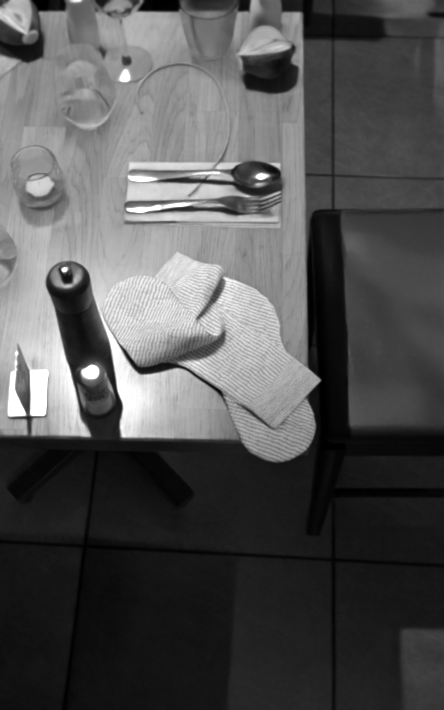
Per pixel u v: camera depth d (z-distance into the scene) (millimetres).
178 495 1781
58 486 1851
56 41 1389
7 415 1097
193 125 1302
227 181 1248
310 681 1661
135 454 1809
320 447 1436
